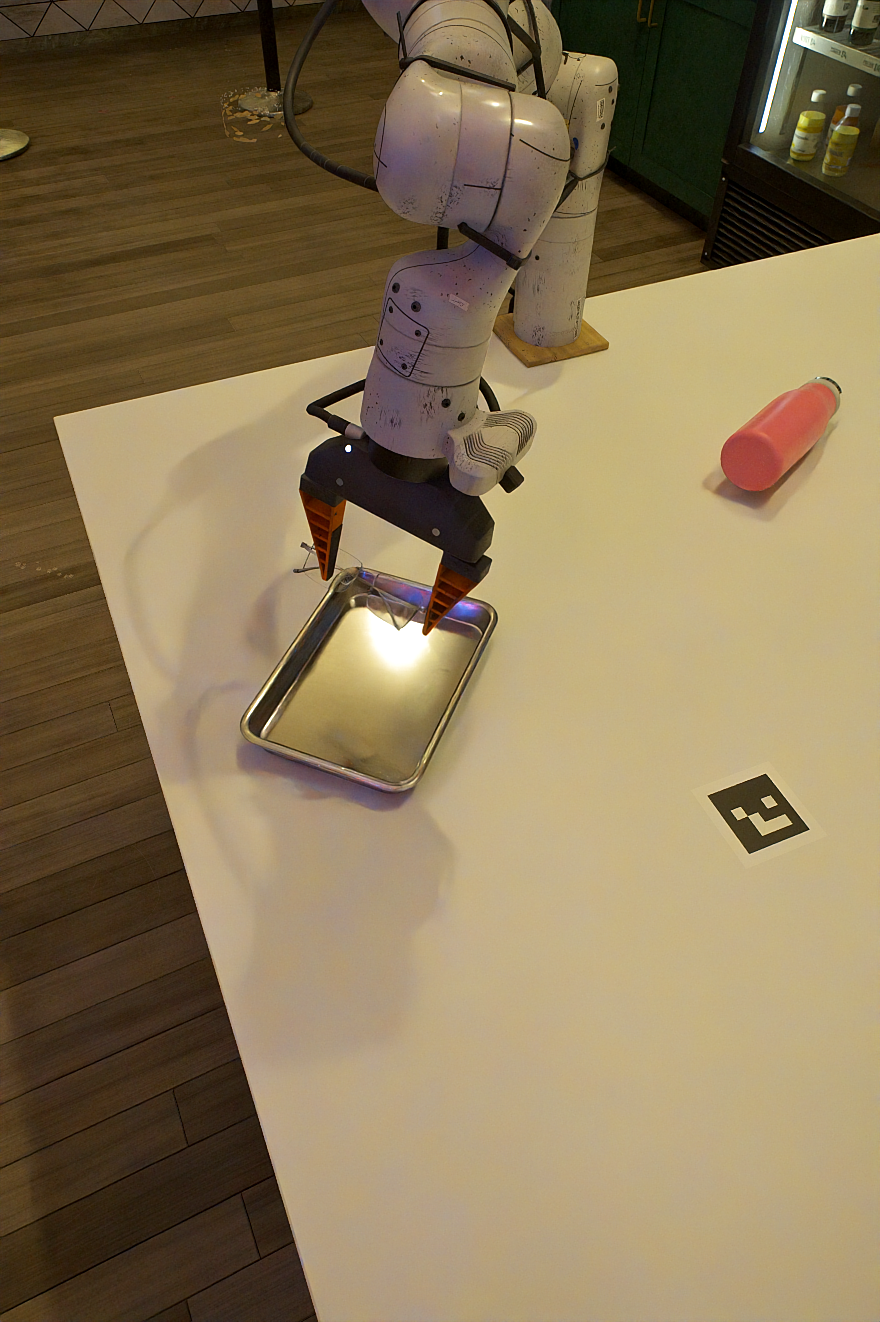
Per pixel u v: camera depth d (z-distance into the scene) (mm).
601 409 1156
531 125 468
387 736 812
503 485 597
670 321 1304
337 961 675
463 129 461
